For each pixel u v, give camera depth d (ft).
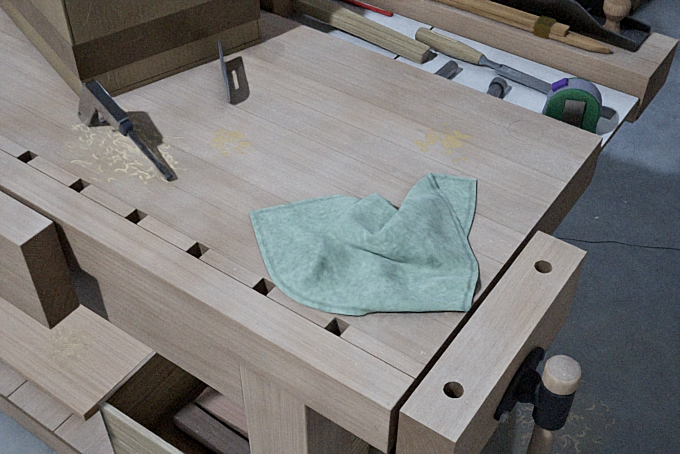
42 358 5.754
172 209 3.265
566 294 3.111
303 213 3.238
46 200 3.301
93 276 3.469
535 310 2.899
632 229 7.368
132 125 3.407
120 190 3.345
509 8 4.264
